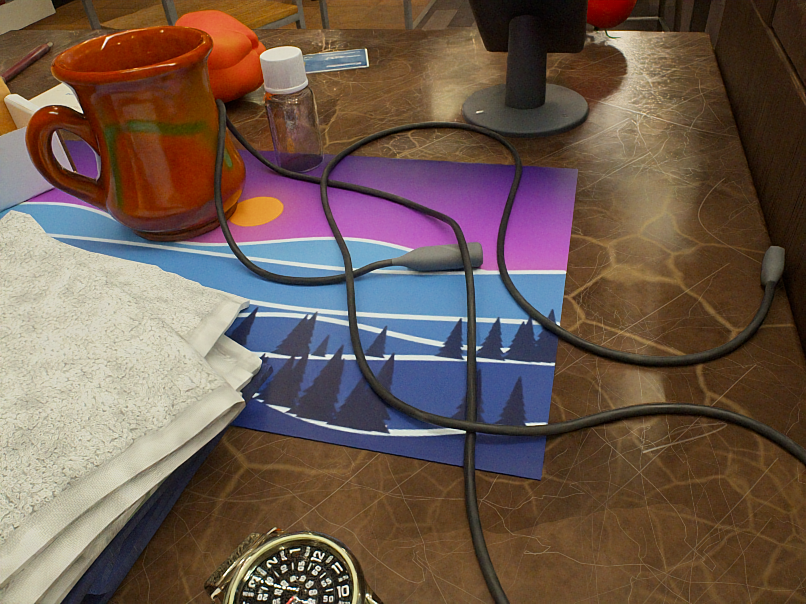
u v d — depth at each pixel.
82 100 0.344
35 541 0.189
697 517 0.230
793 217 0.330
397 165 0.453
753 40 0.454
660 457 0.251
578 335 0.307
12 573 0.184
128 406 0.222
